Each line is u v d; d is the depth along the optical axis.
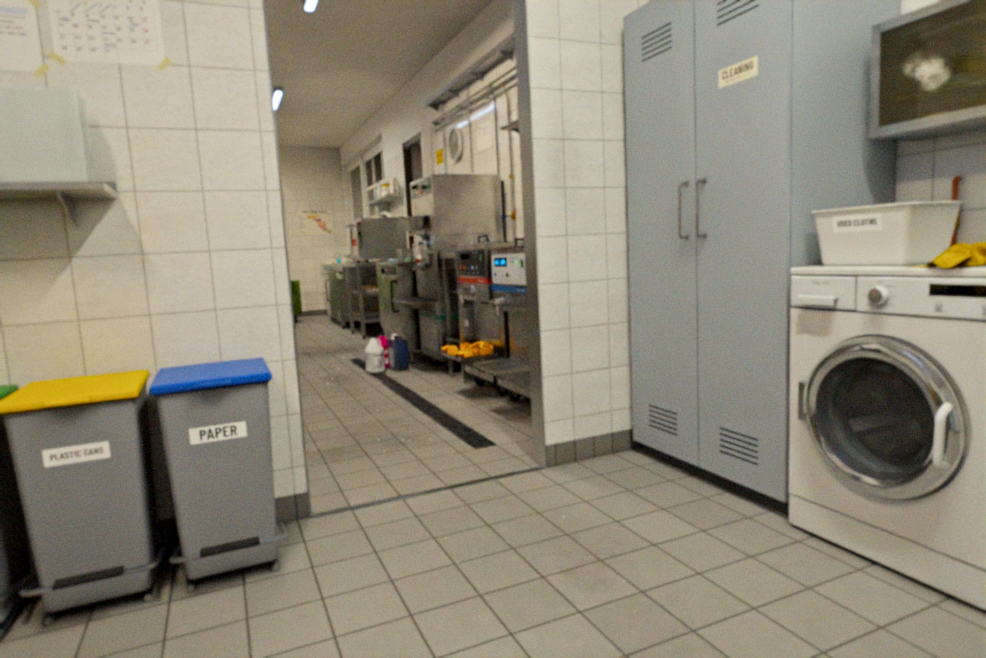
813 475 1.926
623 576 1.785
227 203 2.104
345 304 8.518
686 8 2.261
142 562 1.765
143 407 1.879
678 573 1.786
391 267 5.470
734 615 1.572
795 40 1.897
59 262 1.929
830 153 2.002
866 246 1.780
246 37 2.080
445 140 6.081
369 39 5.570
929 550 1.624
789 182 1.944
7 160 1.684
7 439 1.773
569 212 2.640
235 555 1.866
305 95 7.332
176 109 2.018
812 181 1.981
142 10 1.954
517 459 2.833
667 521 2.123
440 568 1.886
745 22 2.027
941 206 1.705
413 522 2.222
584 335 2.728
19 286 1.893
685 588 1.707
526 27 2.478
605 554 1.918
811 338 1.885
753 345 2.128
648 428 2.712
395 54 6.020
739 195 2.120
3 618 1.656
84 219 1.944
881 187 2.115
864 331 1.727
